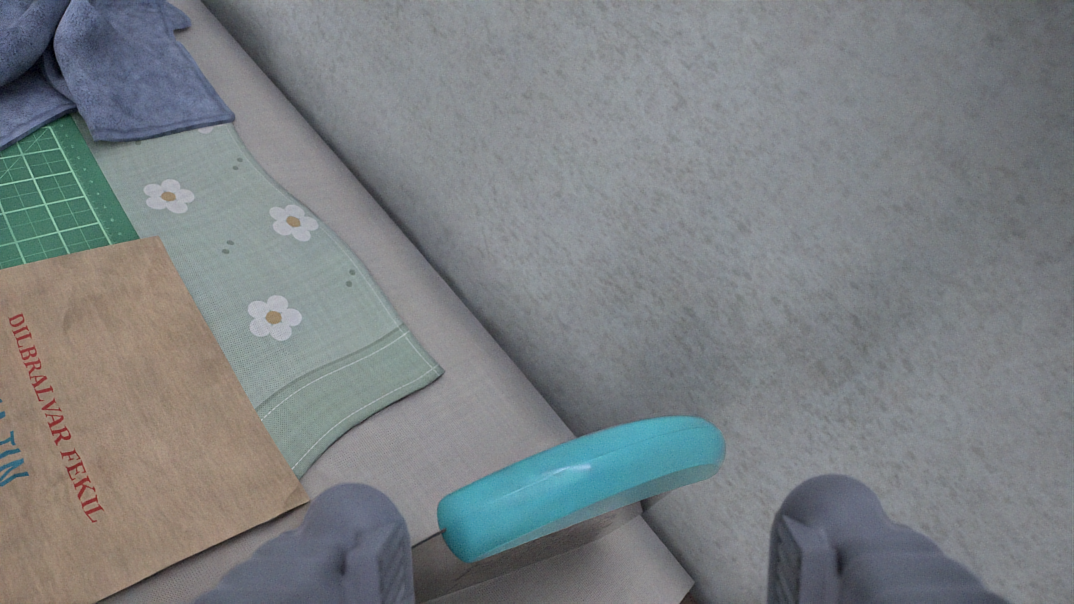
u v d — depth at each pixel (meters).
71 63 0.365
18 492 0.243
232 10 0.556
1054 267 0.224
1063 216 0.217
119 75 0.409
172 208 0.382
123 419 0.285
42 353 0.282
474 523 0.194
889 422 0.294
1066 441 0.238
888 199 0.264
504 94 0.390
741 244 0.322
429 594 0.288
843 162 0.272
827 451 0.322
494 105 0.398
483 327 0.452
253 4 0.531
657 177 0.342
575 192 0.381
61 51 0.362
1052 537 0.252
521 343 0.449
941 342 0.266
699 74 0.305
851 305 0.292
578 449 0.205
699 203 0.330
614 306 0.388
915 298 0.269
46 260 0.312
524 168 0.400
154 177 0.391
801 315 0.311
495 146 0.409
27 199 0.330
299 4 0.490
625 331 0.389
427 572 0.243
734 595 0.391
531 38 0.363
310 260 0.408
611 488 0.205
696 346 0.359
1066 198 0.214
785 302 0.315
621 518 0.340
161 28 0.481
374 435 0.352
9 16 0.371
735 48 0.288
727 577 0.391
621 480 0.206
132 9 0.477
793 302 0.312
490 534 0.195
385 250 0.449
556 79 0.362
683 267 0.349
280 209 0.424
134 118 0.402
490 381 0.417
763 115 0.291
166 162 0.404
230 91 0.486
